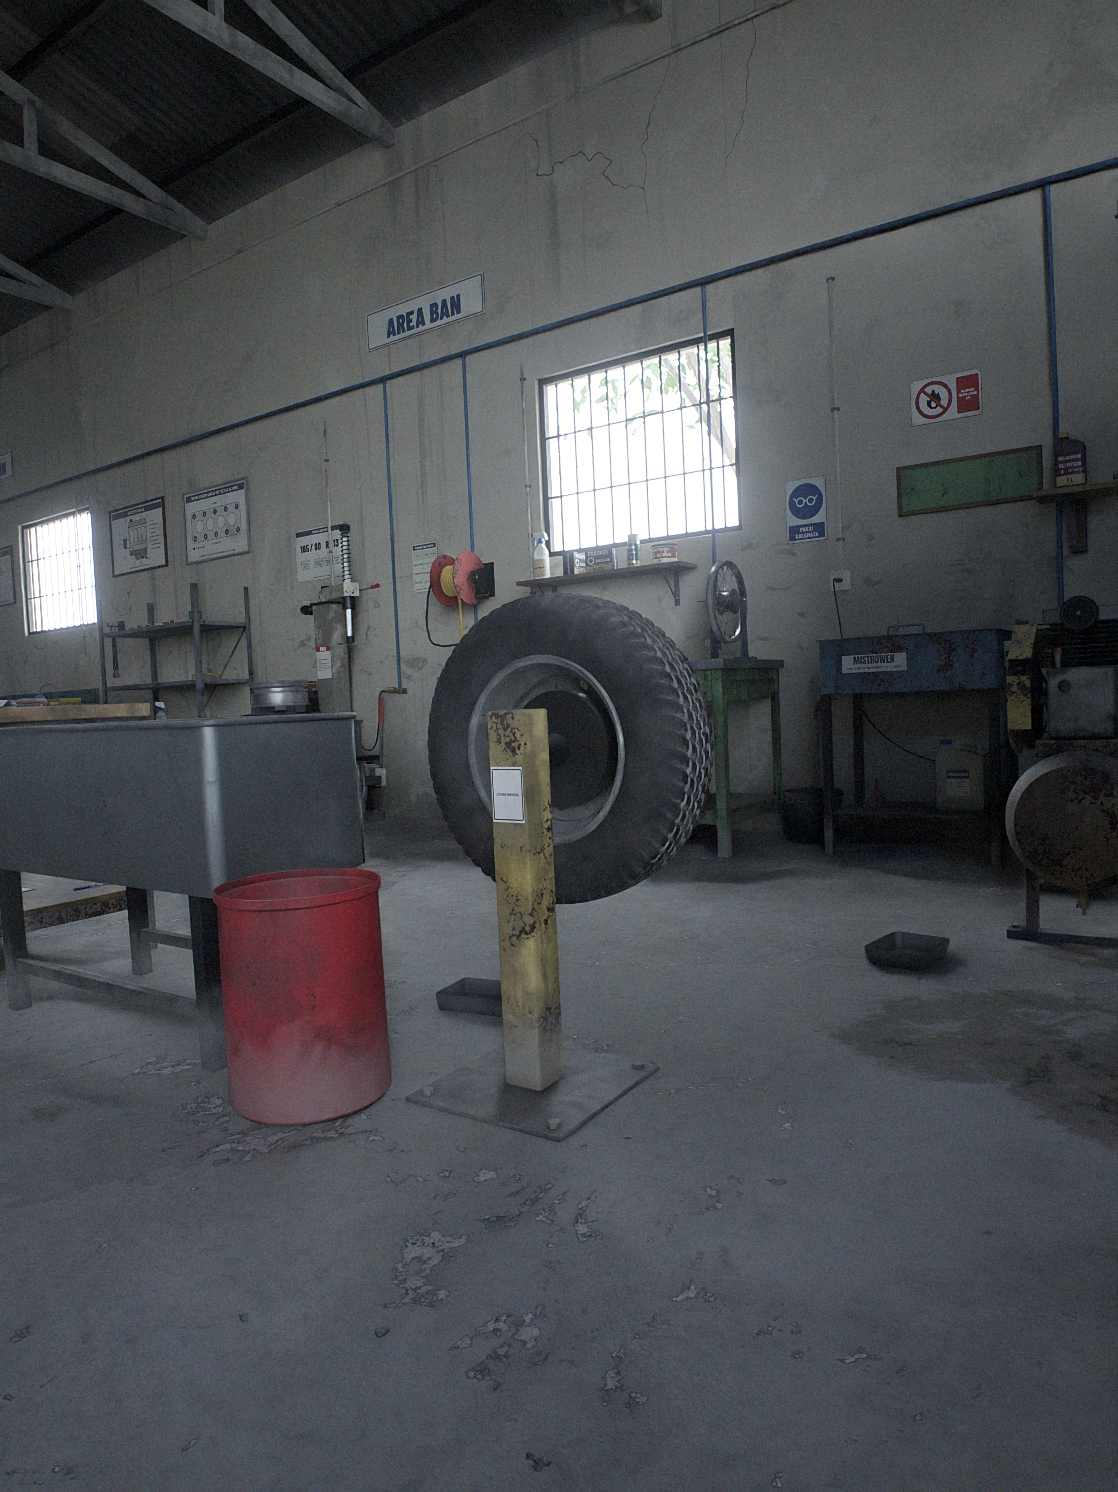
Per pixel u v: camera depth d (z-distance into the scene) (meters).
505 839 1.712
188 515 7.094
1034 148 3.837
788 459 4.525
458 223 5.511
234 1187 1.426
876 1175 1.379
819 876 3.585
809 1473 0.849
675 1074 1.789
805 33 4.317
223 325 6.738
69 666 8.187
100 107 5.875
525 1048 1.722
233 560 6.849
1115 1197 1.278
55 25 5.314
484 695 1.857
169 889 1.908
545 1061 1.724
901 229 4.156
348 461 6.138
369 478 6.046
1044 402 3.898
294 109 5.677
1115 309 3.727
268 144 6.078
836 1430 0.898
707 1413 0.931
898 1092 1.658
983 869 3.563
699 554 4.818
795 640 4.573
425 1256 1.228
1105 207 3.715
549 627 1.743
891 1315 1.064
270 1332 1.083
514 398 5.379
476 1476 0.864
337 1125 1.630
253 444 6.642
